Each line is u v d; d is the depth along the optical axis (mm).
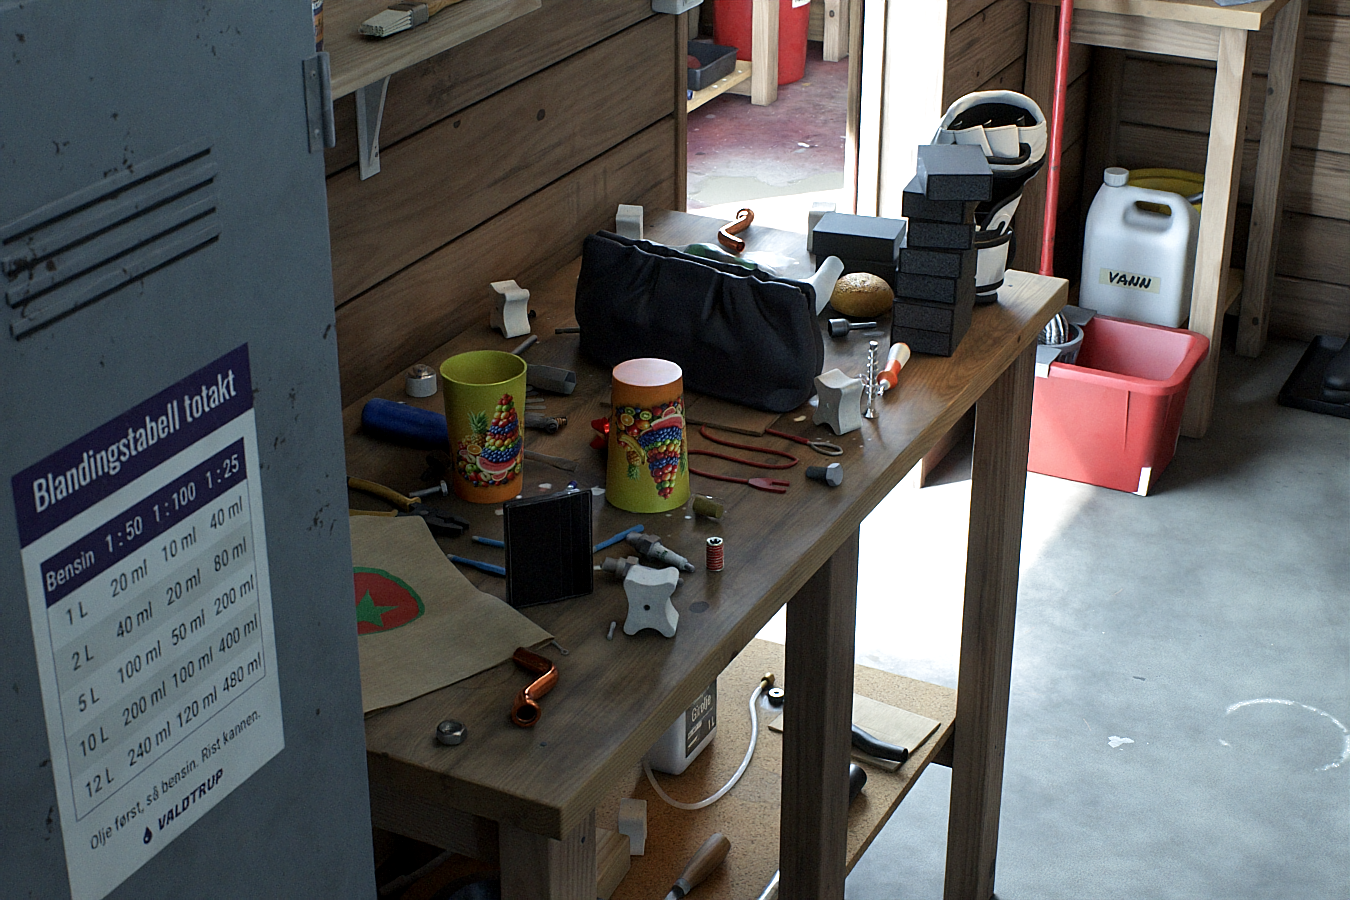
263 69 1318
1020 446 2642
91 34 1178
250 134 1320
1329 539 3873
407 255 2340
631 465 2045
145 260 1253
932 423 2242
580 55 2595
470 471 2063
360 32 1969
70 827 1297
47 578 1234
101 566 1275
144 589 1315
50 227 1180
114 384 1253
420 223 2351
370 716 1748
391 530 1939
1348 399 4350
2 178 1140
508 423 2044
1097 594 3698
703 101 5921
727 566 1968
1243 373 4520
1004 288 2569
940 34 3681
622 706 1761
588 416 2252
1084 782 3203
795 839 2287
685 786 2672
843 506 2073
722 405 2264
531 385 2321
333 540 1491
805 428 2227
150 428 1290
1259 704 3391
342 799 1570
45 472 1215
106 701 1304
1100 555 3821
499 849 1717
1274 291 4648
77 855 1309
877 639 3567
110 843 1335
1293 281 4621
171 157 1255
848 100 3840
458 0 2085
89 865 1321
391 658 1817
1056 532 3897
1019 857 3040
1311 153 4498
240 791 1451
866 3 3721
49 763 1269
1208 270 4096
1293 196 4550
